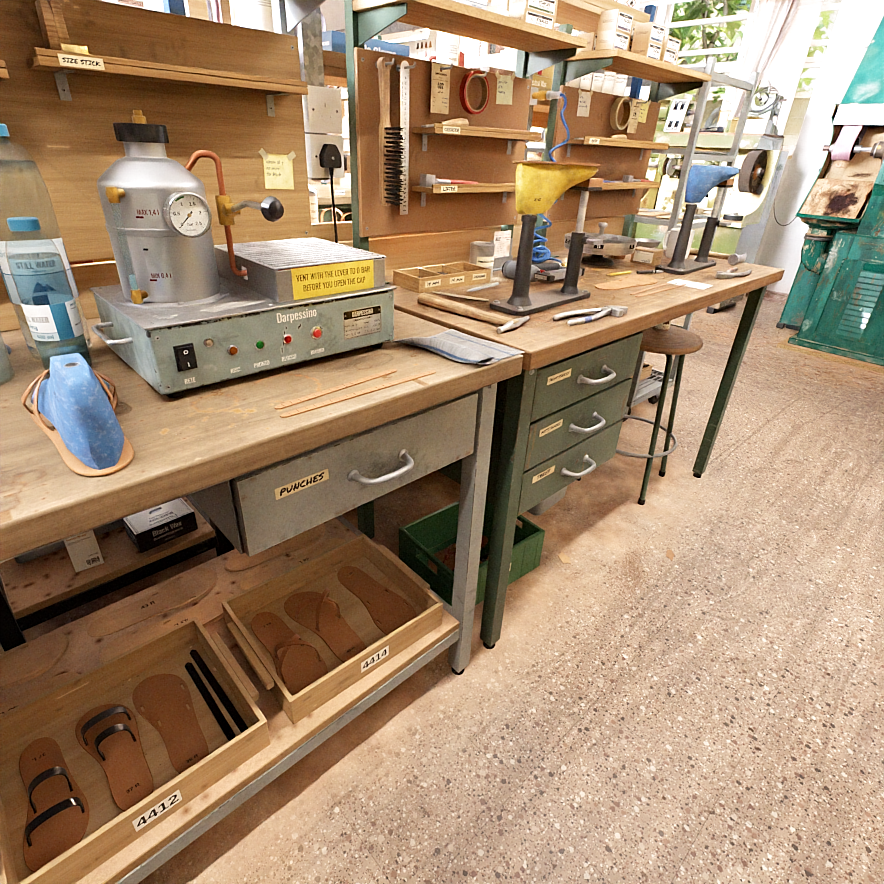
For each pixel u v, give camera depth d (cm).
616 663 140.4
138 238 69.8
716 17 514.6
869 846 105.1
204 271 76.0
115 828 79.8
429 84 128.6
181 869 97.0
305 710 101.9
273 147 109.3
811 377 335.9
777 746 122.4
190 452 61.0
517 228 176.2
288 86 99.2
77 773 91.4
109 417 55.5
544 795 110.9
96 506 53.6
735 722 127.1
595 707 129.0
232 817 104.8
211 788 90.8
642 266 176.7
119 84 88.6
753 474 228.5
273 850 100.2
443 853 101.0
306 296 81.3
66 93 84.4
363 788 110.5
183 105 95.9
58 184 88.1
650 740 122.3
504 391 114.2
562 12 172.6
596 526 191.8
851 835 106.7
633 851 102.6
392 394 77.6
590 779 114.1
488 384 91.1
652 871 99.9
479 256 148.3
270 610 124.8
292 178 114.3
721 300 152.7
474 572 119.1
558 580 166.7
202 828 89.1
